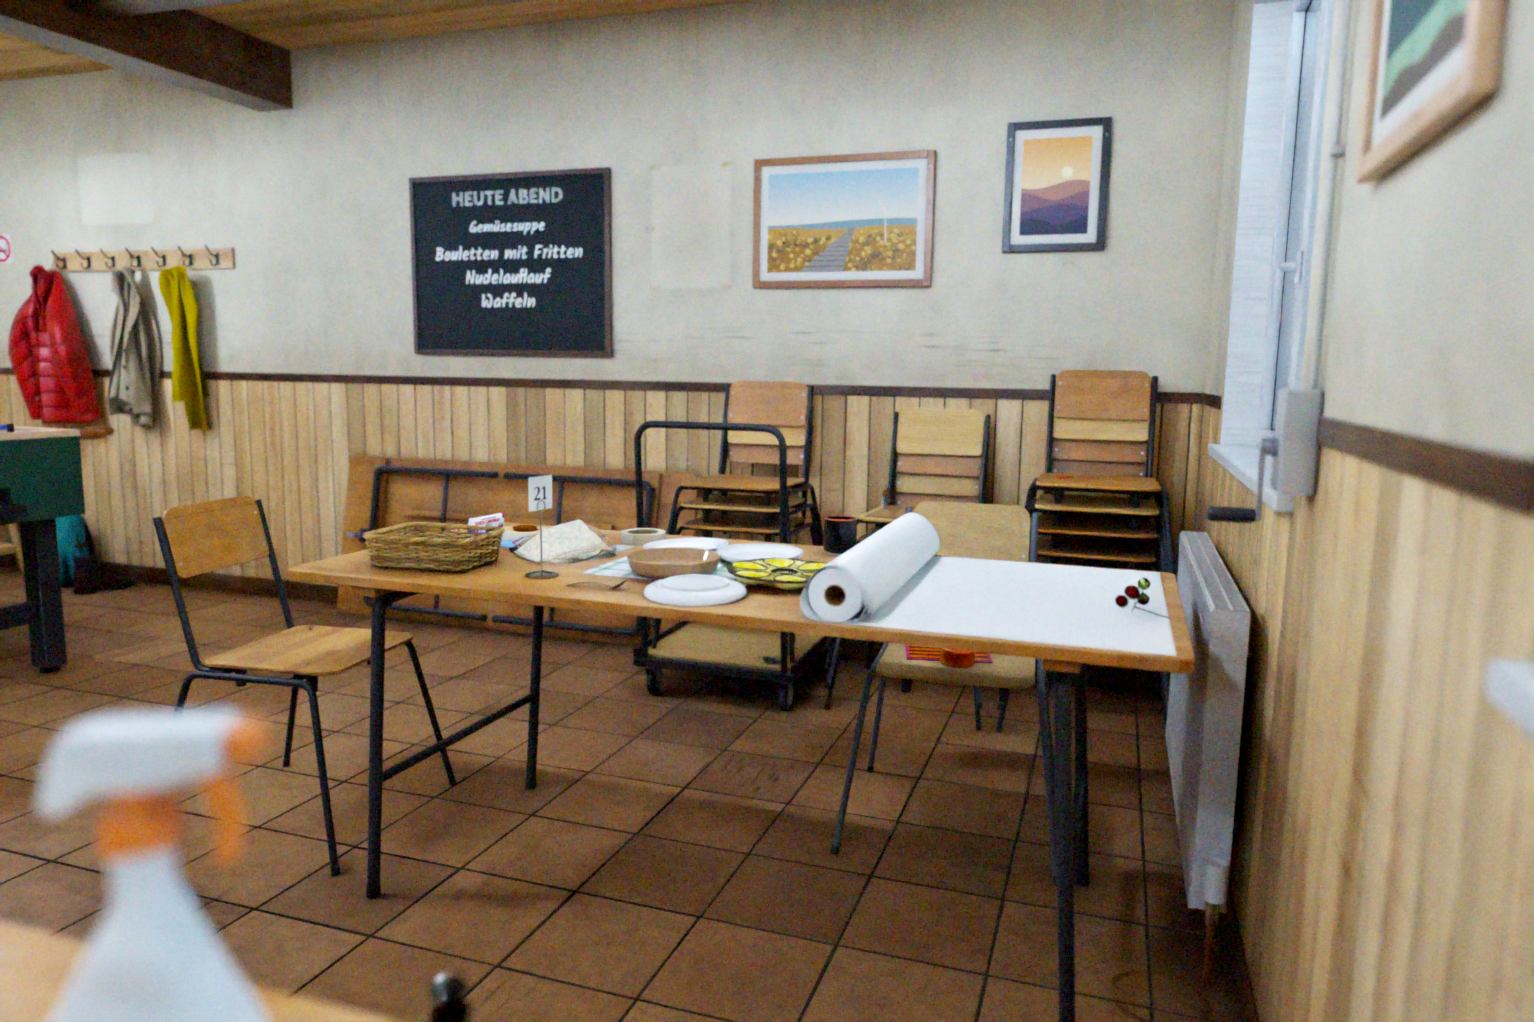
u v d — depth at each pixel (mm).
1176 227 3542
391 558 2146
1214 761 1945
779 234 3991
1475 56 855
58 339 5026
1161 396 3620
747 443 3952
